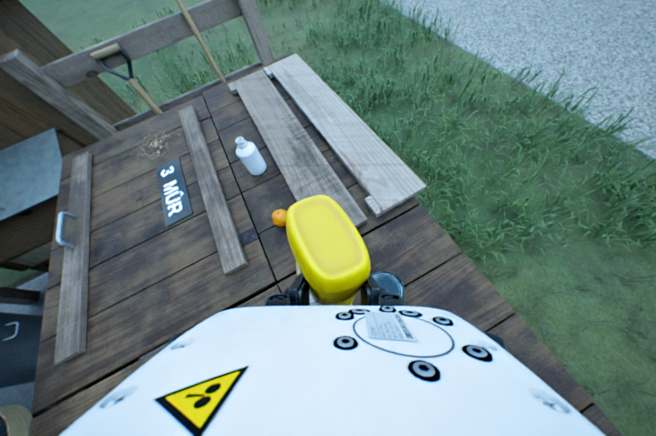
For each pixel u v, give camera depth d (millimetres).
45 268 1731
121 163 858
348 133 733
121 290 619
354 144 709
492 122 1781
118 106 1765
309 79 893
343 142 719
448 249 547
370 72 2253
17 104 996
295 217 146
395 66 2204
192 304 573
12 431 1019
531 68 1943
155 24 1081
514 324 462
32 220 1081
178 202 727
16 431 1028
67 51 1504
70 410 504
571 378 414
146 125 945
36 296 1702
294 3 3269
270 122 810
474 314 479
